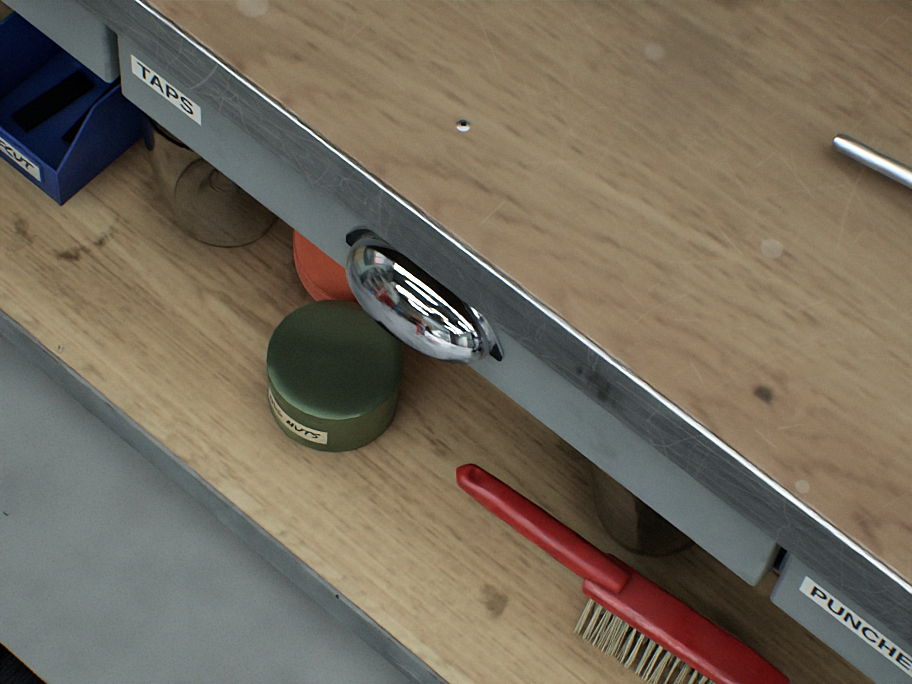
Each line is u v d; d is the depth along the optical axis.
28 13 1.263
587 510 1.748
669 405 1.016
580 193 1.069
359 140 1.075
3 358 2.003
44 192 1.853
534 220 1.060
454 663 1.679
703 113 1.096
